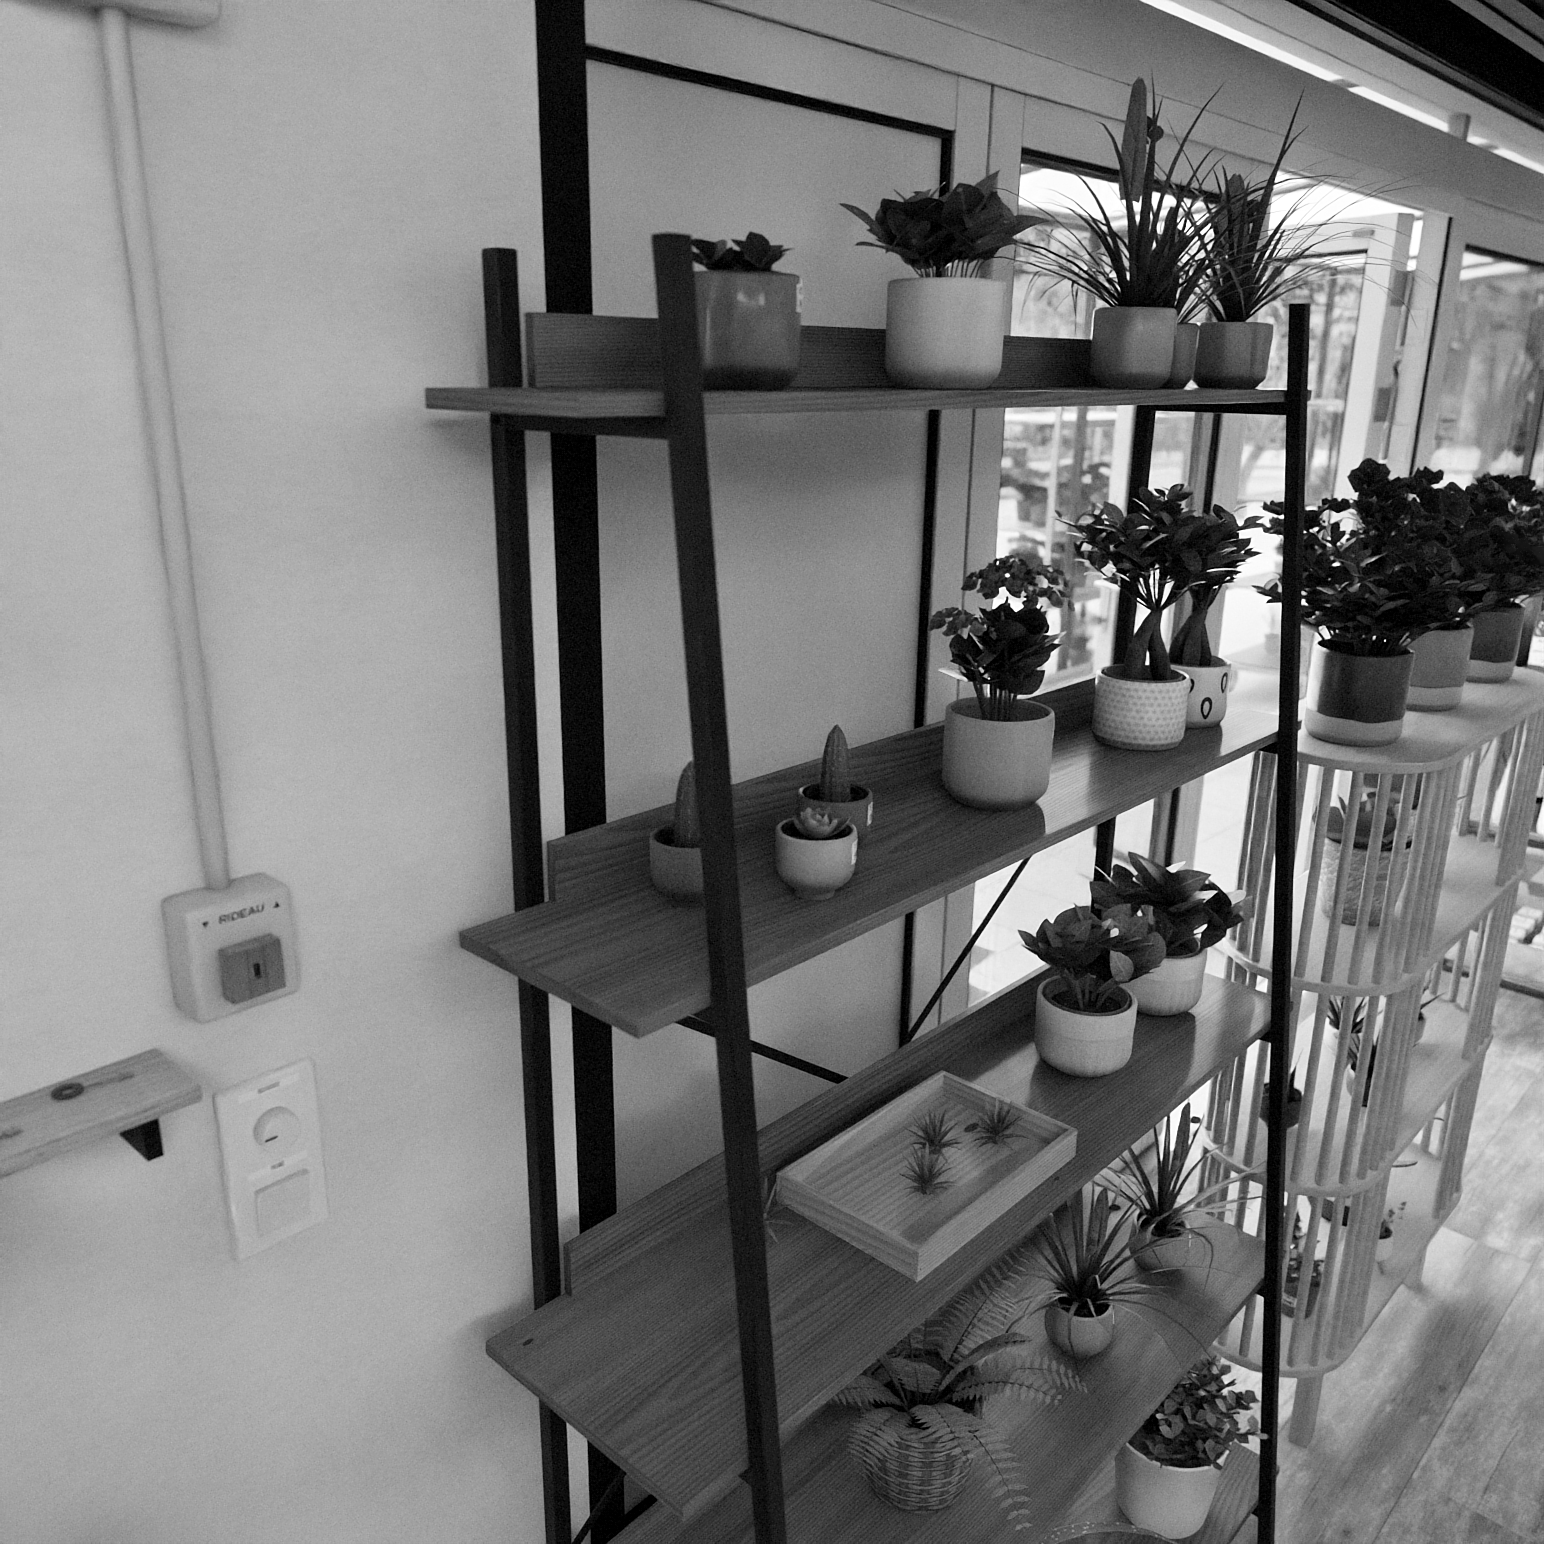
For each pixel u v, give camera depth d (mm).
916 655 1957
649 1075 1718
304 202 917
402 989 1122
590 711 1225
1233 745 1646
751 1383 1049
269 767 988
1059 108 1902
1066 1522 1945
